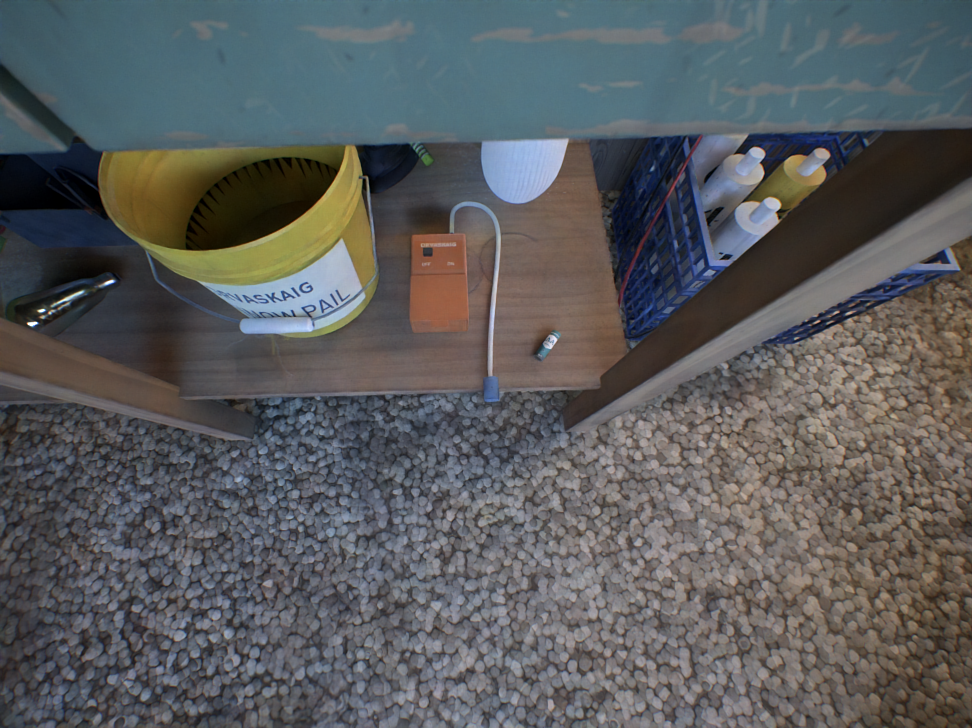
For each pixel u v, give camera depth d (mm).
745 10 76
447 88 89
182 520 695
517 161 545
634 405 527
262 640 633
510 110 95
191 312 589
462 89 90
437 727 593
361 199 466
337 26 77
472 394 767
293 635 635
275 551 676
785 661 616
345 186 397
